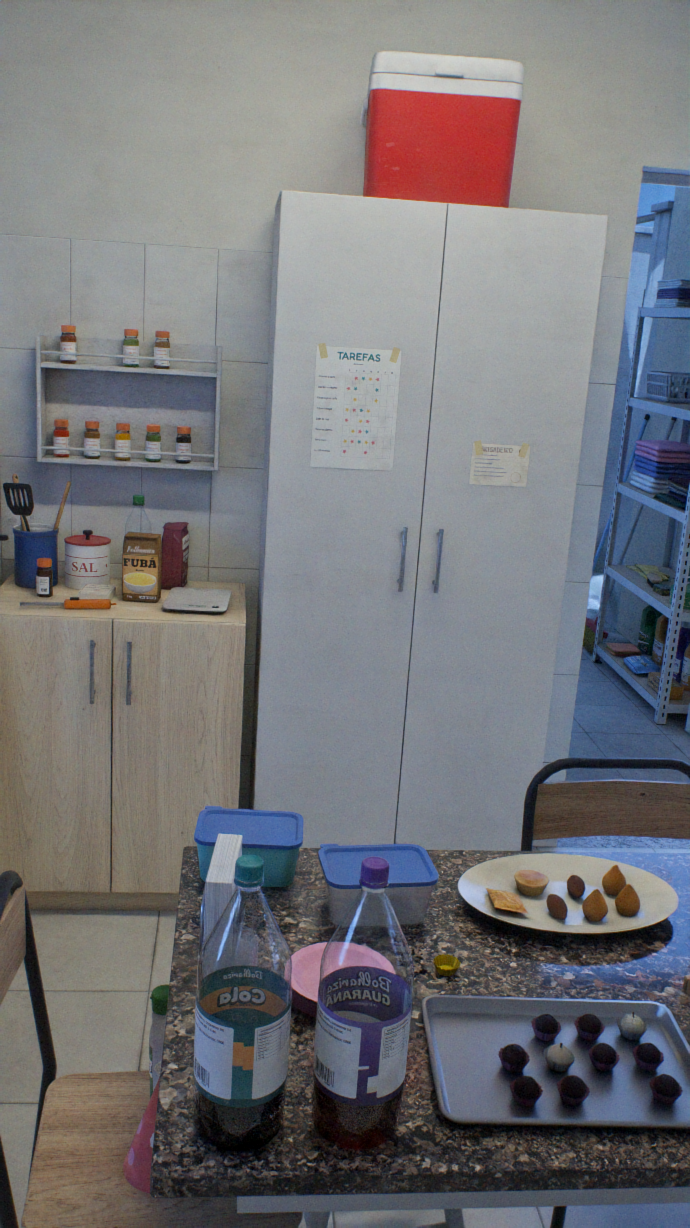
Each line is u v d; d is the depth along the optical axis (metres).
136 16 2.817
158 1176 1.154
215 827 1.771
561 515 2.840
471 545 2.841
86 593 2.923
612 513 5.450
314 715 2.931
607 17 2.920
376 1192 1.184
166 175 2.929
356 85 2.911
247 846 1.714
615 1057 1.359
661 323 5.785
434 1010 1.459
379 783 3.004
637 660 5.223
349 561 2.823
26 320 2.998
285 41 2.865
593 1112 1.288
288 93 2.901
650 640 5.458
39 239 2.944
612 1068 1.361
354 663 2.901
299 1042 1.382
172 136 2.904
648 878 1.809
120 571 3.215
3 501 3.128
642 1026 1.422
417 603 2.871
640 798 2.171
